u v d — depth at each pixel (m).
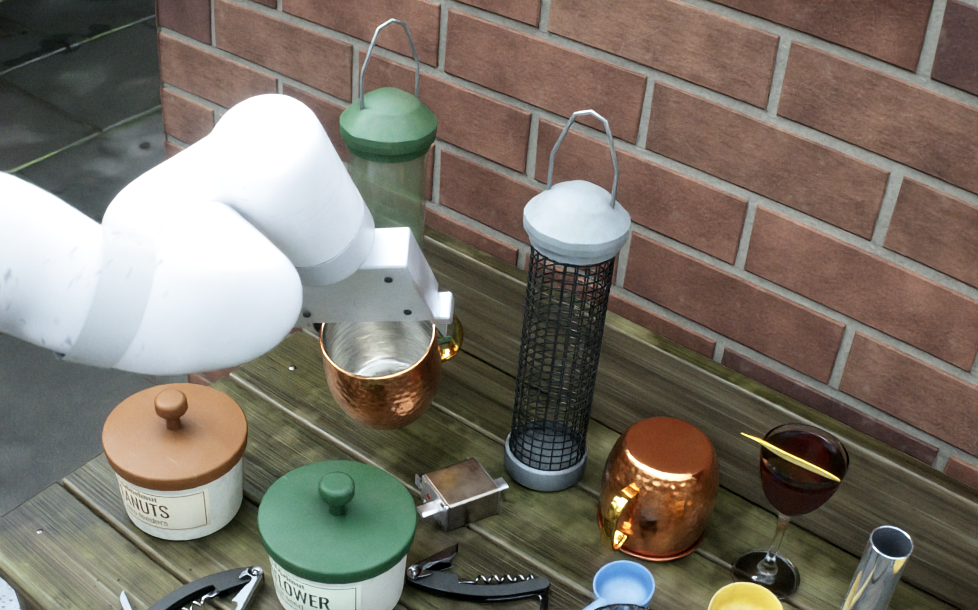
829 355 0.979
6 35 3.743
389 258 0.808
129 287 0.584
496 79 1.072
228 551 0.914
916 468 0.884
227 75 1.315
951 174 0.835
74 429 2.201
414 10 1.095
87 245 0.576
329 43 1.187
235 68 1.300
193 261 0.609
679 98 0.960
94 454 2.149
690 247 1.025
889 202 0.882
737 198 0.968
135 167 3.042
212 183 0.692
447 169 1.166
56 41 3.727
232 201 0.699
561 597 0.902
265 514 0.841
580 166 1.058
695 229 1.009
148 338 0.603
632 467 0.905
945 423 0.933
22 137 3.156
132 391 2.306
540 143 1.075
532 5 1.007
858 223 0.906
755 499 0.995
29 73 3.502
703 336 1.059
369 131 0.907
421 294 0.845
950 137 0.822
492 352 1.121
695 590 0.916
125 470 0.867
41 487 2.065
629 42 0.964
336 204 0.732
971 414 0.913
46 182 2.955
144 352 0.608
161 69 1.391
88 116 3.273
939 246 0.868
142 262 0.588
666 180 1.005
